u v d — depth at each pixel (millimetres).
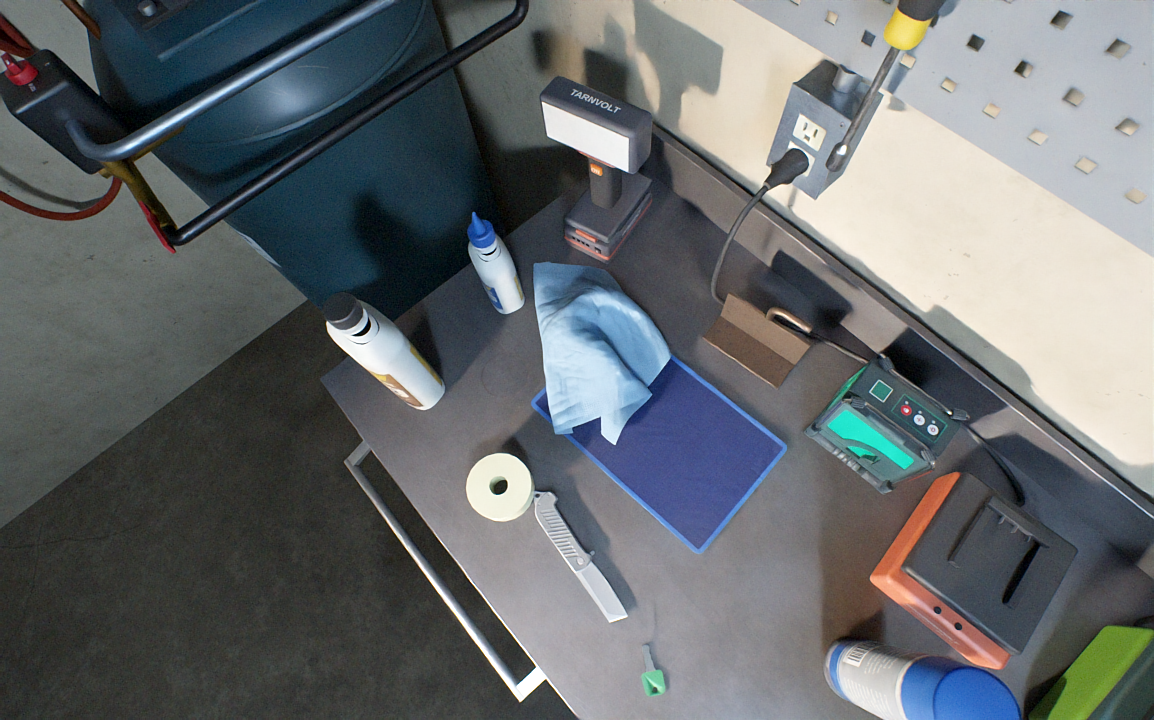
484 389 756
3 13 912
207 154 730
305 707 1398
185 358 1700
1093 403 562
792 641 612
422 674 1414
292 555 1555
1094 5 323
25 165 1082
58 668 1468
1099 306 491
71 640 1496
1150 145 347
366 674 1422
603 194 745
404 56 772
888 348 713
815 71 538
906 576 580
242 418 1733
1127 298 466
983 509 576
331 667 1433
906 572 573
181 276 1500
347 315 555
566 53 895
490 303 809
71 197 1179
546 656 622
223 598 1519
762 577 640
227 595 1521
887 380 599
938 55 414
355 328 579
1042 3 342
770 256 782
